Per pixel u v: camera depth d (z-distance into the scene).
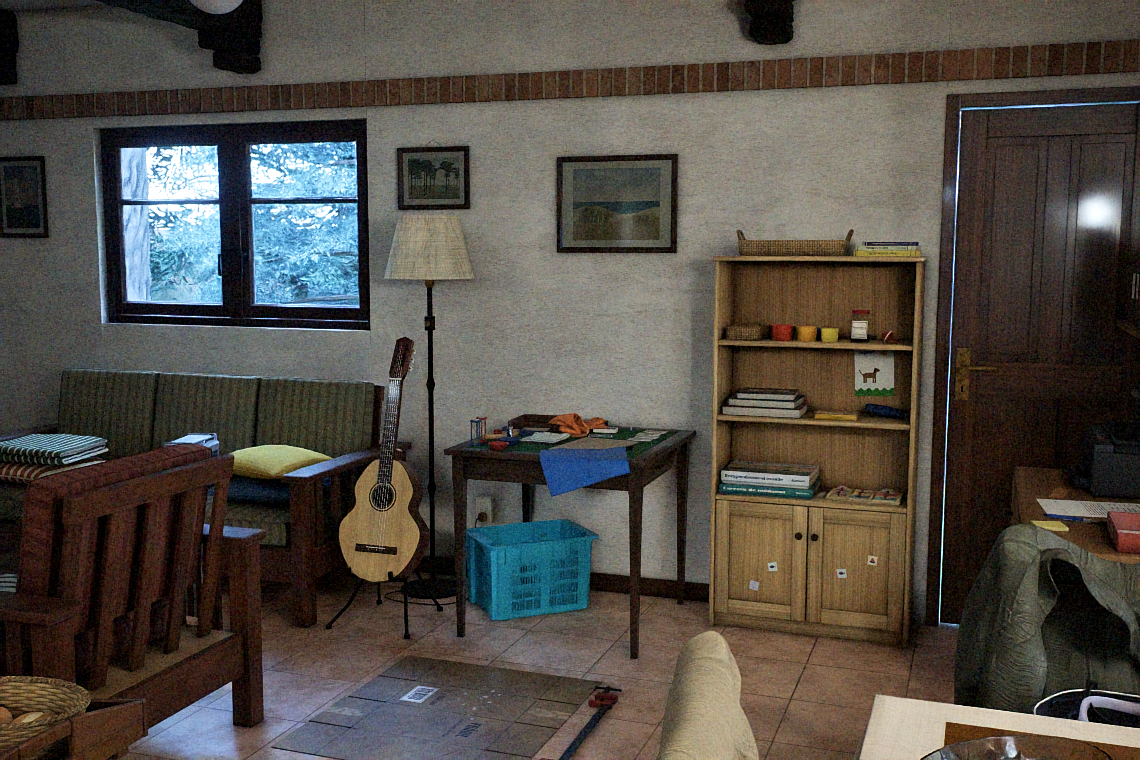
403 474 4.548
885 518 4.322
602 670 4.114
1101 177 4.275
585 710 3.758
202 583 3.765
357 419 5.109
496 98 4.970
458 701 3.820
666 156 4.751
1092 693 2.039
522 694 3.881
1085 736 1.727
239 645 3.568
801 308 4.630
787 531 4.456
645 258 4.849
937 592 4.591
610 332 4.935
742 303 4.706
